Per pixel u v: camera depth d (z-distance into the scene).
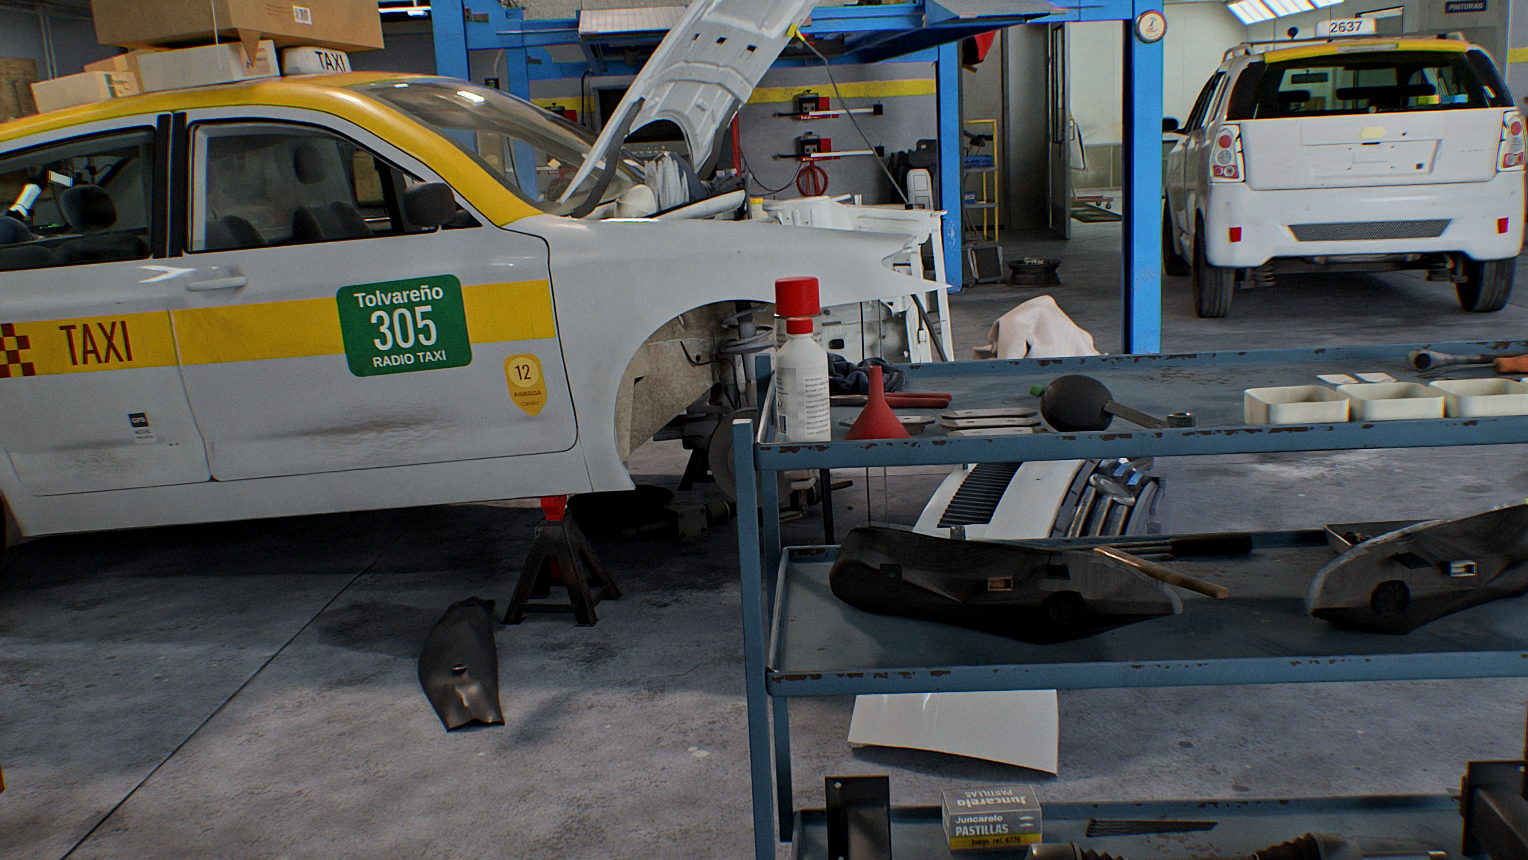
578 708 3.389
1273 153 8.162
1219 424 1.859
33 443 4.189
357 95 4.017
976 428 1.843
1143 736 3.085
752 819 2.806
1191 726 3.122
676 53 3.887
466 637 3.730
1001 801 2.360
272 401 3.989
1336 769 2.889
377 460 3.996
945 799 2.377
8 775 3.180
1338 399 1.791
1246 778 2.871
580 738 3.221
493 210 3.820
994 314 9.574
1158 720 3.161
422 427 3.953
